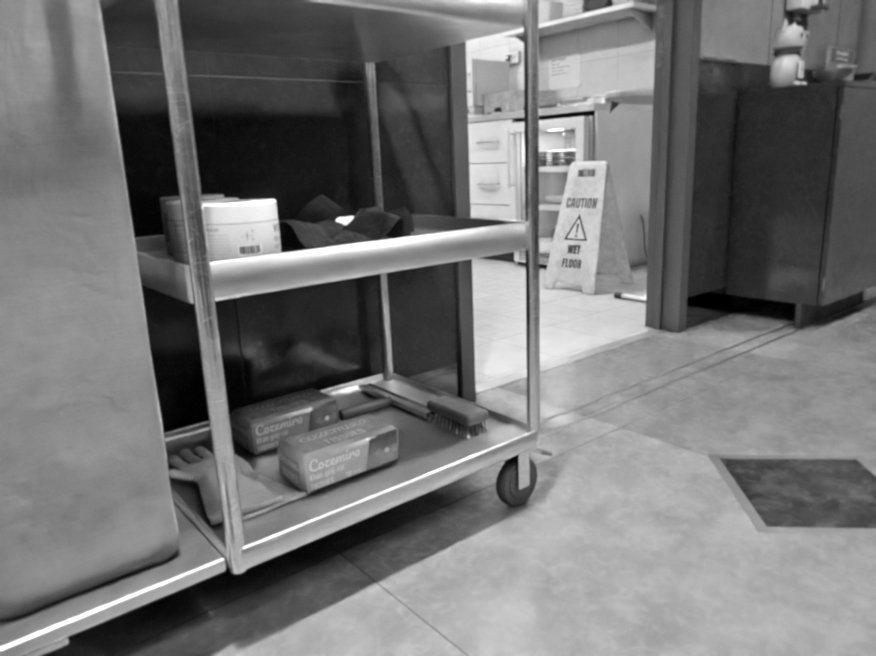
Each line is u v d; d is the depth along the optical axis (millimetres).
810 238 2385
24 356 763
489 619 992
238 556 904
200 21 960
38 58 722
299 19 975
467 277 1780
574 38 4234
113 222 791
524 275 3794
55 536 815
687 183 2354
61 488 807
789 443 1530
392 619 1000
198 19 946
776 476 1379
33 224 747
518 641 944
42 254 757
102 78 761
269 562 1157
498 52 4748
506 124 4007
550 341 2442
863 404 1737
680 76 2290
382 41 1184
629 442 1571
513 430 1293
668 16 2271
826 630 940
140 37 1056
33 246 751
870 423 1619
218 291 853
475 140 4237
